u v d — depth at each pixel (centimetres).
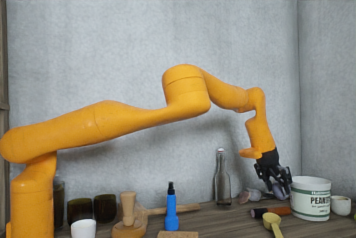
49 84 79.7
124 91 88.4
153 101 92.1
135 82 89.8
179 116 45.5
